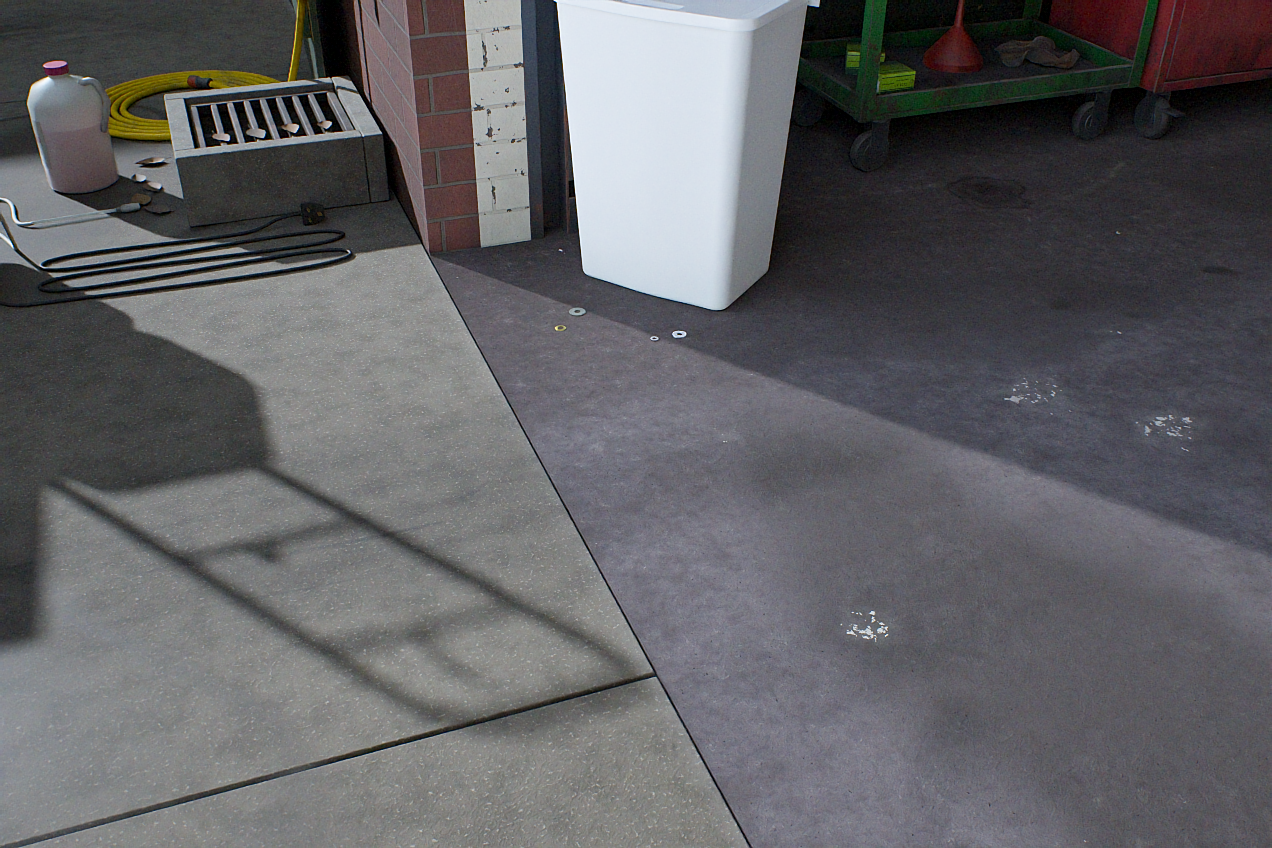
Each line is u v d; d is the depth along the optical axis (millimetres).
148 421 2042
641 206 2321
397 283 2469
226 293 2428
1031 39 3365
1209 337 2308
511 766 1436
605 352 2244
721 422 2052
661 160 2244
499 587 1700
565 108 2518
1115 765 1444
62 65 2734
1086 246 2638
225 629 1626
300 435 2011
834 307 2397
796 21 2204
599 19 2160
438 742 1466
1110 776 1430
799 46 2255
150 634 1617
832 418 2065
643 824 1369
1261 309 2403
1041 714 1510
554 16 2460
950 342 2285
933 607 1672
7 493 1873
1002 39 3363
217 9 4162
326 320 2338
